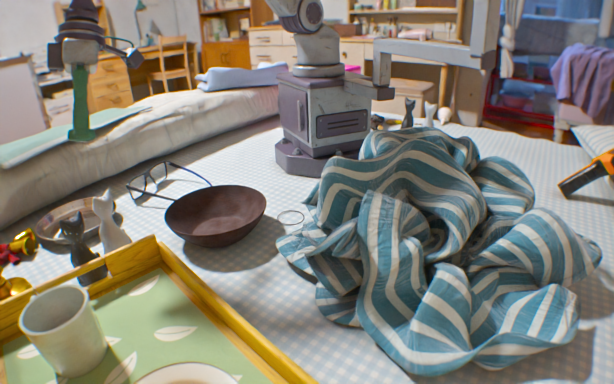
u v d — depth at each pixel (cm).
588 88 219.3
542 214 41.2
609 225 57.7
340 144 79.6
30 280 49.1
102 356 35.6
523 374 33.5
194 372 33.2
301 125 76.7
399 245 38.3
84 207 69.7
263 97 117.7
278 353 33.4
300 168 80.6
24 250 53.7
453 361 32.2
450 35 249.9
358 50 257.2
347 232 38.5
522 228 41.0
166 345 38.0
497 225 45.8
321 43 72.1
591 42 236.8
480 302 40.1
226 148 101.4
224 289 48.3
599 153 72.7
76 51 40.1
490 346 33.1
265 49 308.2
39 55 307.8
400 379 34.4
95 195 76.1
